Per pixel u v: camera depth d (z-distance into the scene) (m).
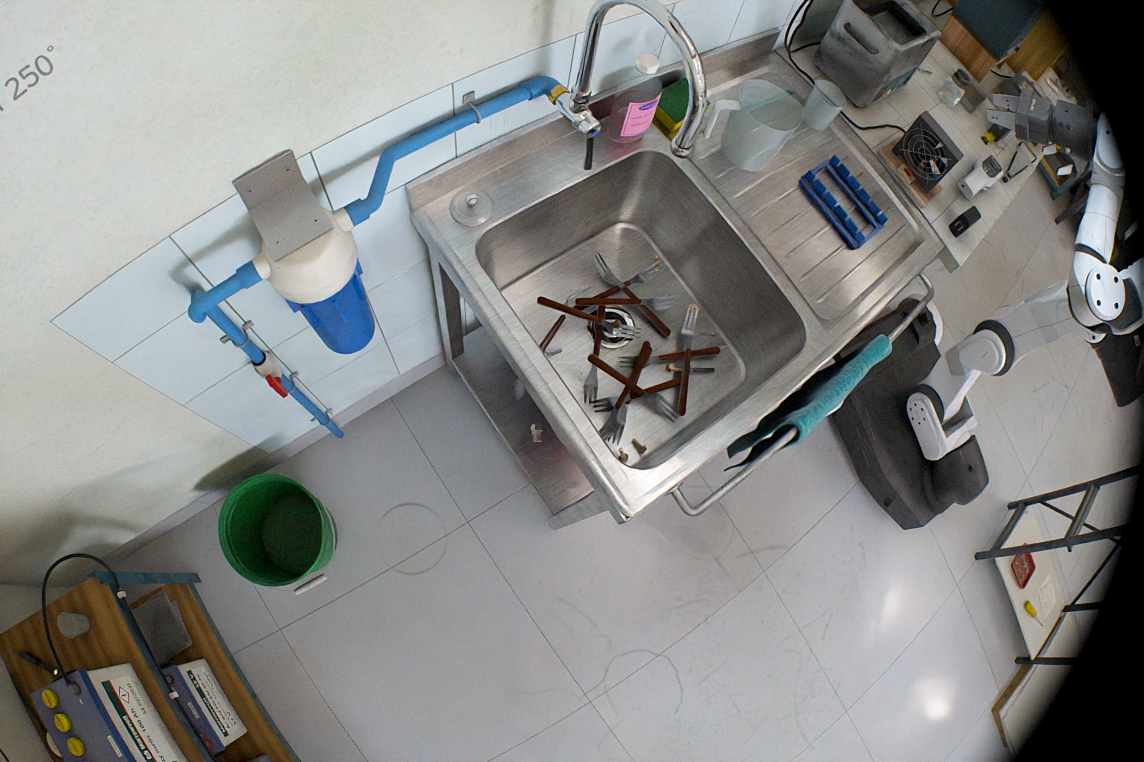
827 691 1.363
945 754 1.224
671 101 0.955
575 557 1.523
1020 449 1.581
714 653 1.426
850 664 1.386
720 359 1.069
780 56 1.082
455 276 0.884
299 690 1.394
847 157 0.975
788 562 1.502
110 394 0.834
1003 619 1.374
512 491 1.580
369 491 1.578
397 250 1.014
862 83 0.971
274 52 0.523
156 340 0.803
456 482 1.588
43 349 0.646
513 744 1.354
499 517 1.558
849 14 0.887
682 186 0.969
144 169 0.543
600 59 0.837
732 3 0.858
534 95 0.785
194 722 1.097
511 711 1.386
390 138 0.750
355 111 0.671
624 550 1.527
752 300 0.956
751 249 0.896
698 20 0.862
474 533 1.545
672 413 1.016
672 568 1.508
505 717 1.380
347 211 0.710
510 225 0.932
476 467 1.601
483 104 0.770
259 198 0.692
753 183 0.941
